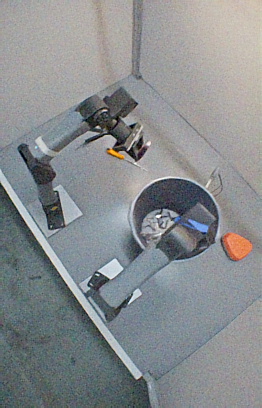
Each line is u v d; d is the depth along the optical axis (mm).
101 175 1102
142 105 1210
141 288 960
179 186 850
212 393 590
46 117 1162
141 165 1114
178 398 664
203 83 912
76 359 1512
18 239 1745
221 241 1011
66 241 1017
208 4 643
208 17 680
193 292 953
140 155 770
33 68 878
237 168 1080
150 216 1039
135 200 779
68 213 1040
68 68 984
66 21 784
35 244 1734
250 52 651
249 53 656
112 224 1036
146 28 956
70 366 1499
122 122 680
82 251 1004
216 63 790
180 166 1111
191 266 983
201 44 784
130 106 641
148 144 720
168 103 1213
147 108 1204
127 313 934
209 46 762
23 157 655
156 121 1182
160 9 815
